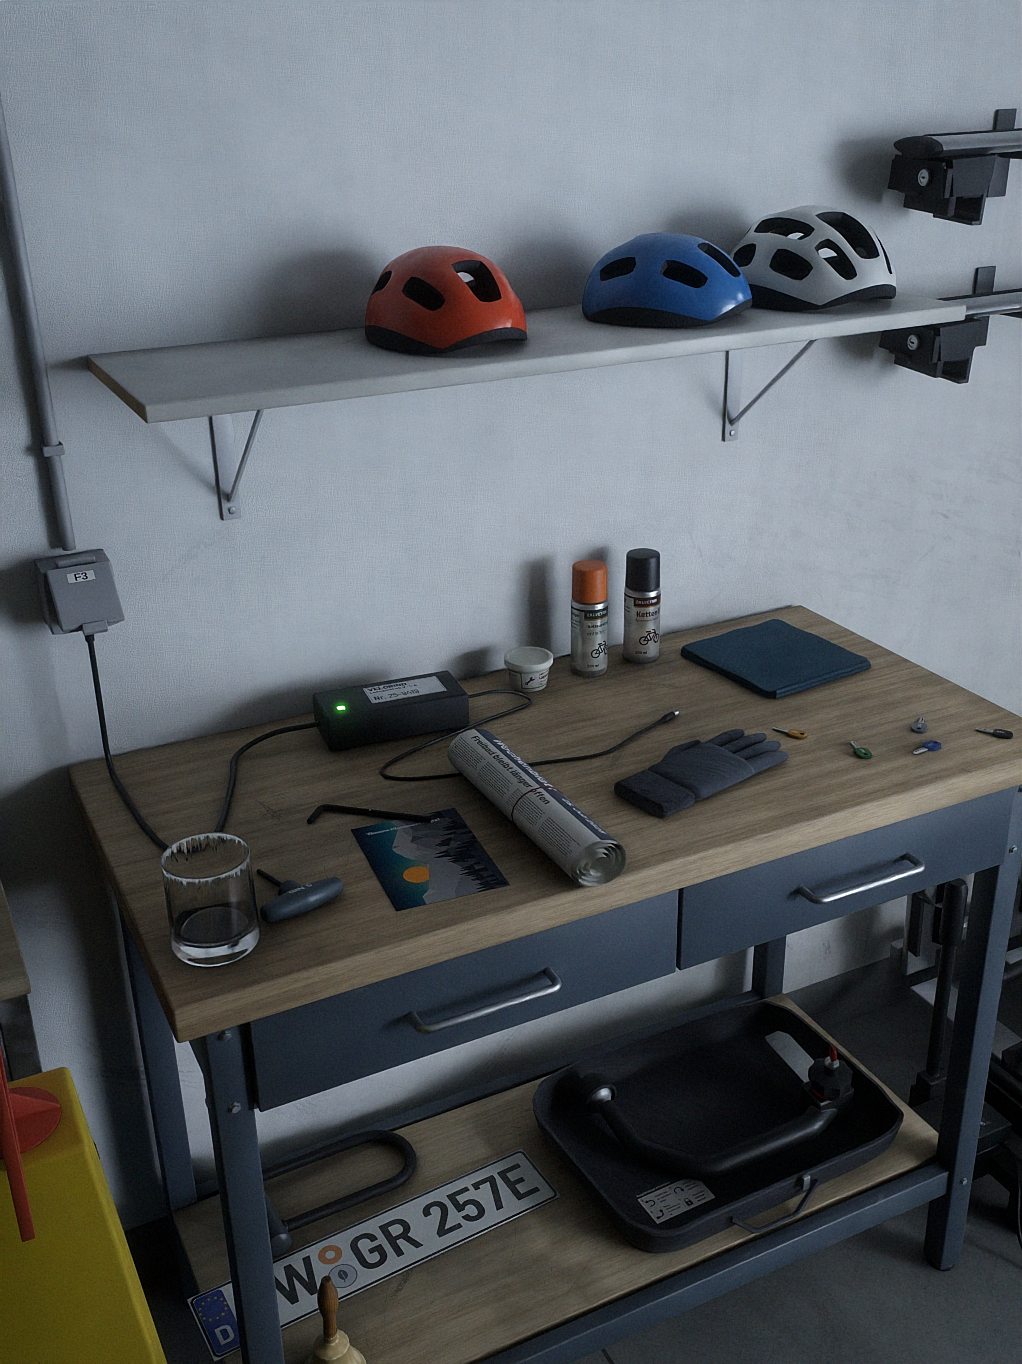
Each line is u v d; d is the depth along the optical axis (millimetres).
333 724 1712
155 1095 1881
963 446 2211
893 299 1780
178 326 1591
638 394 1902
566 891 1433
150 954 1348
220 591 1734
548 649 1993
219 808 1609
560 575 1955
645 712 1820
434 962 1385
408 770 1685
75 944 1826
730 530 2062
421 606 1872
